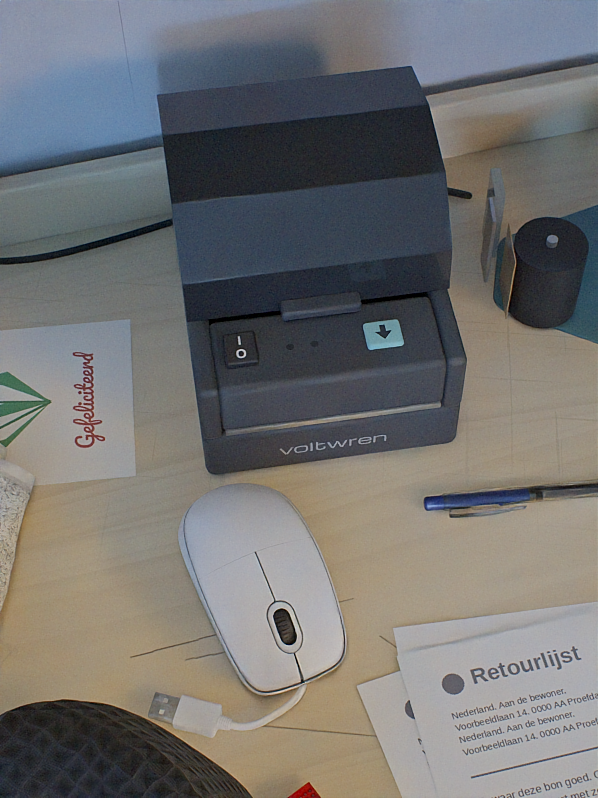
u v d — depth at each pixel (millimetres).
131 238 817
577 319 775
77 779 498
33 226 806
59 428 738
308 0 757
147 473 721
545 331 773
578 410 742
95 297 791
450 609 674
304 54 787
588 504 708
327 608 647
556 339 770
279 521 661
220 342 672
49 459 726
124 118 790
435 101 817
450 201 831
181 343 771
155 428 738
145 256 808
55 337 773
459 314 781
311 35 777
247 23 759
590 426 736
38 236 814
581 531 699
